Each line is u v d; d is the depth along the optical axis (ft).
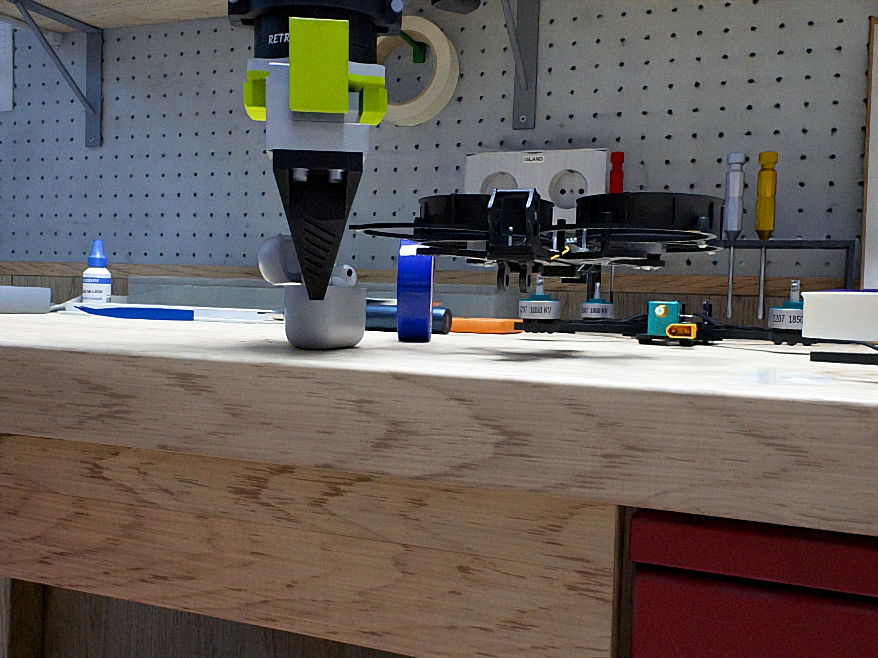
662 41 2.887
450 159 3.173
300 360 1.081
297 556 1.183
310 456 1.067
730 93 2.810
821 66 2.710
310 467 1.073
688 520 1.015
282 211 3.442
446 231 1.443
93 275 2.887
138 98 3.694
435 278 3.199
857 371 1.249
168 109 3.638
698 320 2.855
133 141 3.708
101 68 3.747
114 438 1.180
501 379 0.975
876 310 0.990
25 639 3.823
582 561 1.036
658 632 1.011
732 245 2.578
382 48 3.132
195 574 1.246
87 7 3.463
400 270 1.628
